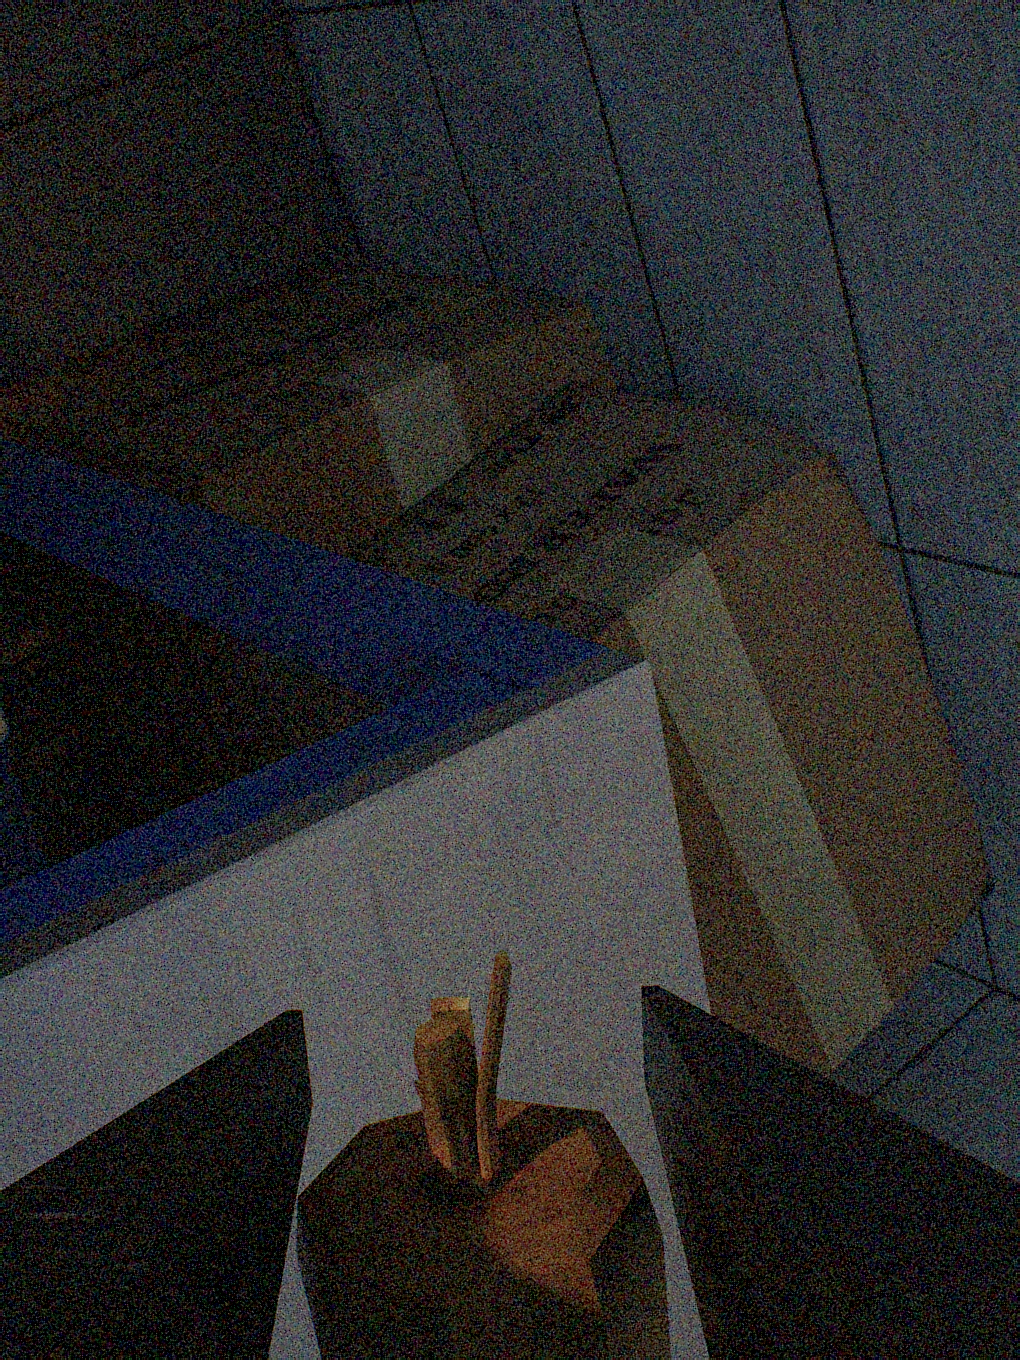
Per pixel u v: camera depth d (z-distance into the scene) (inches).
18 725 46.57
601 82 38.04
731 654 32.63
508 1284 5.92
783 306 37.15
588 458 35.97
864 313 35.42
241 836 16.08
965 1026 42.71
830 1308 4.29
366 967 16.67
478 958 17.43
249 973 15.93
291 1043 6.56
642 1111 19.23
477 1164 6.36
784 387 38.42
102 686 44.39
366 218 48.23
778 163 35.18
